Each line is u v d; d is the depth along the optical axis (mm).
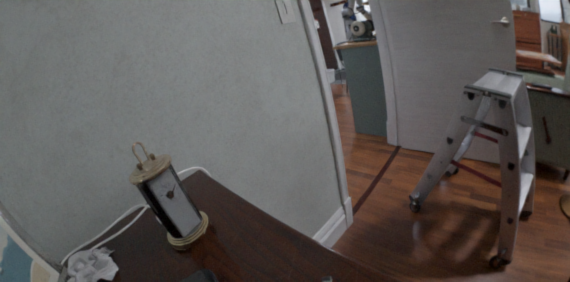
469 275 597
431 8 974
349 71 1862
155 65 442
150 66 435
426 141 1453
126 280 183
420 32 1116
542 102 602
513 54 692
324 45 4806
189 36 483
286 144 759
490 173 1015
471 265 631
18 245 119
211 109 559
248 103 633
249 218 245
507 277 454
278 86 698
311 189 893
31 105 254
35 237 260
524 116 563
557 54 1562
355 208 1272
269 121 694
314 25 755
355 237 1084
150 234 256
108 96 381
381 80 1672
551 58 709
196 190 333
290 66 719
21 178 244
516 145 440
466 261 664
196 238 216
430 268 740
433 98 1269
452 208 967
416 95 1359
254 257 191
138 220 292
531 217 580
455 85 1104
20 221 233
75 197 345
